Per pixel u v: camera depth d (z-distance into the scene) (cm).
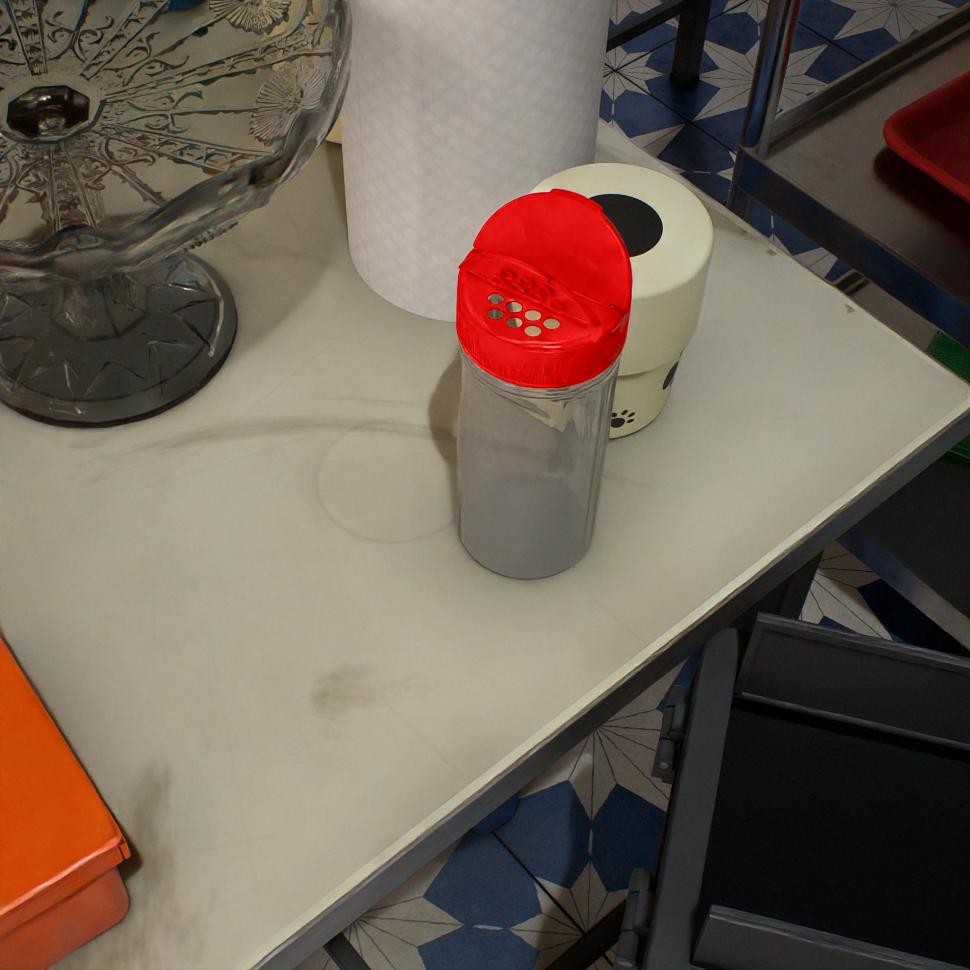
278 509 63.1
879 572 134.7
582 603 60.4
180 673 57.9
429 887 129.1
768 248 74.3
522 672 58.3
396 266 68.8
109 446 65.0
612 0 215.3
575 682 58.1
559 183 61.3
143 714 56.7
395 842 53.6
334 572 61.1
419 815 54.3
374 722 56.7
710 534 62.9
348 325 70.1
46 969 50.4
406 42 58.3
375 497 63.6
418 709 57.1
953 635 130.8
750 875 102.4
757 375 68.8
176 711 56.8
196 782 54.9
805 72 205.5
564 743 57.9
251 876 52.7
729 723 87.6
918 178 121.0
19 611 59.5
